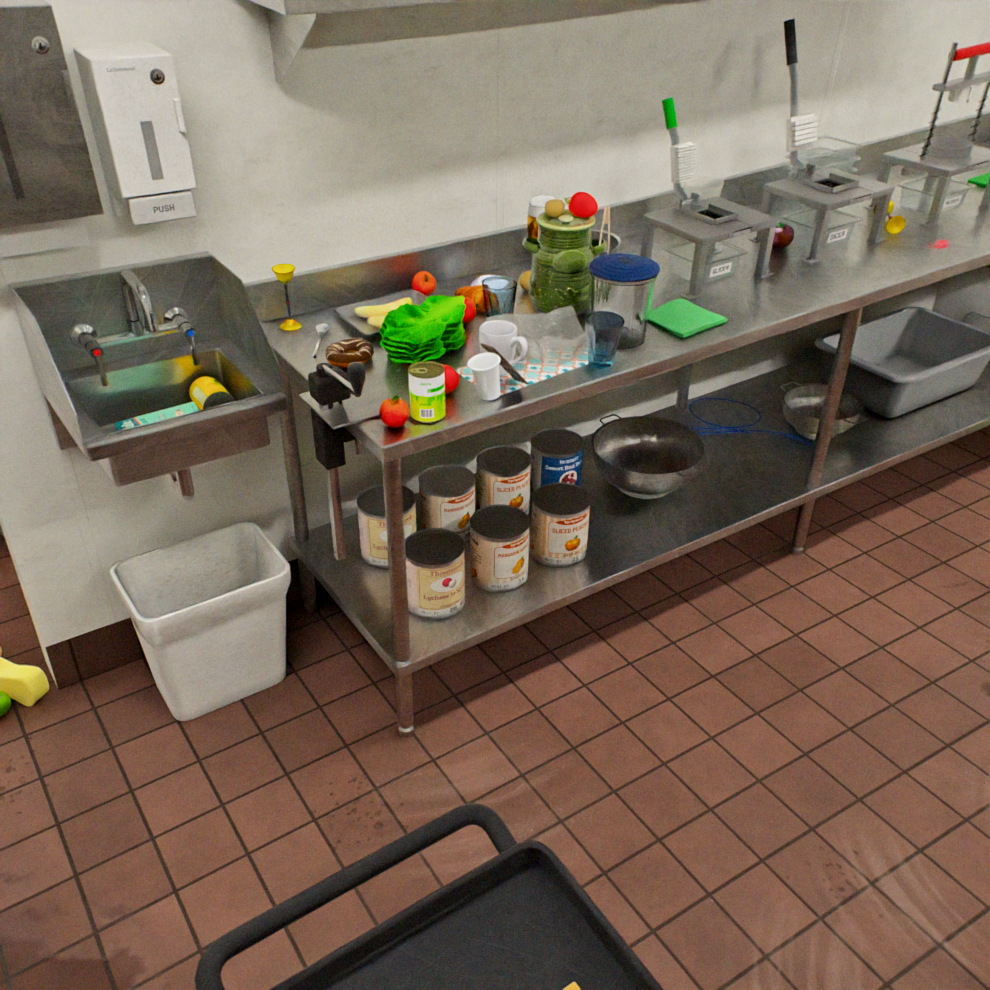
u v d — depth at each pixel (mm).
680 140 2979
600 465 2962
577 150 2790
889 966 2094
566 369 2288
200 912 2169
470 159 2616
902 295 3984
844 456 3210
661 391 3474
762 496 3019
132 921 2156
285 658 2696
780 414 3434
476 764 2490
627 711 2642
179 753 2521
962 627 2939
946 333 3647
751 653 2832
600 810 2382
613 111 2796
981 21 3458
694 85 2912
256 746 2537
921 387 3372
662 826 2349
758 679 2748
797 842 2323
